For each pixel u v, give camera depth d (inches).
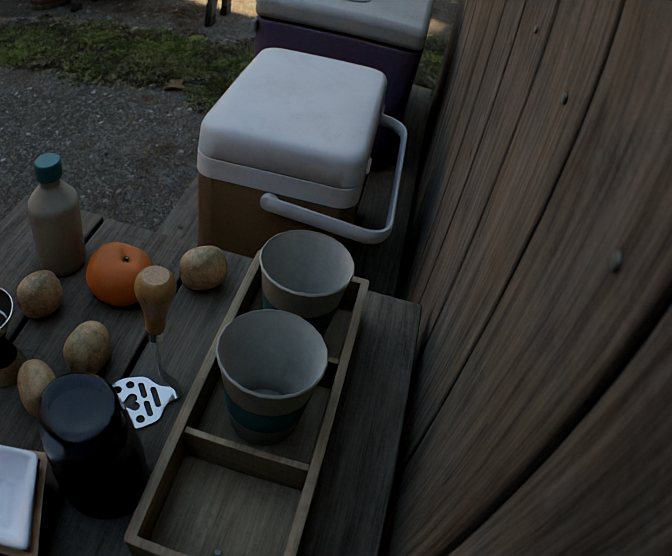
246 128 31.42
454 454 13.15
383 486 17.84
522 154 14.75
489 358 12.78
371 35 45.59
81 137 79.95
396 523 17.20
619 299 6.82
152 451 17.40
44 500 15.12
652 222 6.28
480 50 30.09
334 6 45.23
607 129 8.53
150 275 15.05
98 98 89.46
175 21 121.17
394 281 44.02
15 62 97.79
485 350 13.36
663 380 5.11
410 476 17.66
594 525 5.44
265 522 15.98
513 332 11.46
